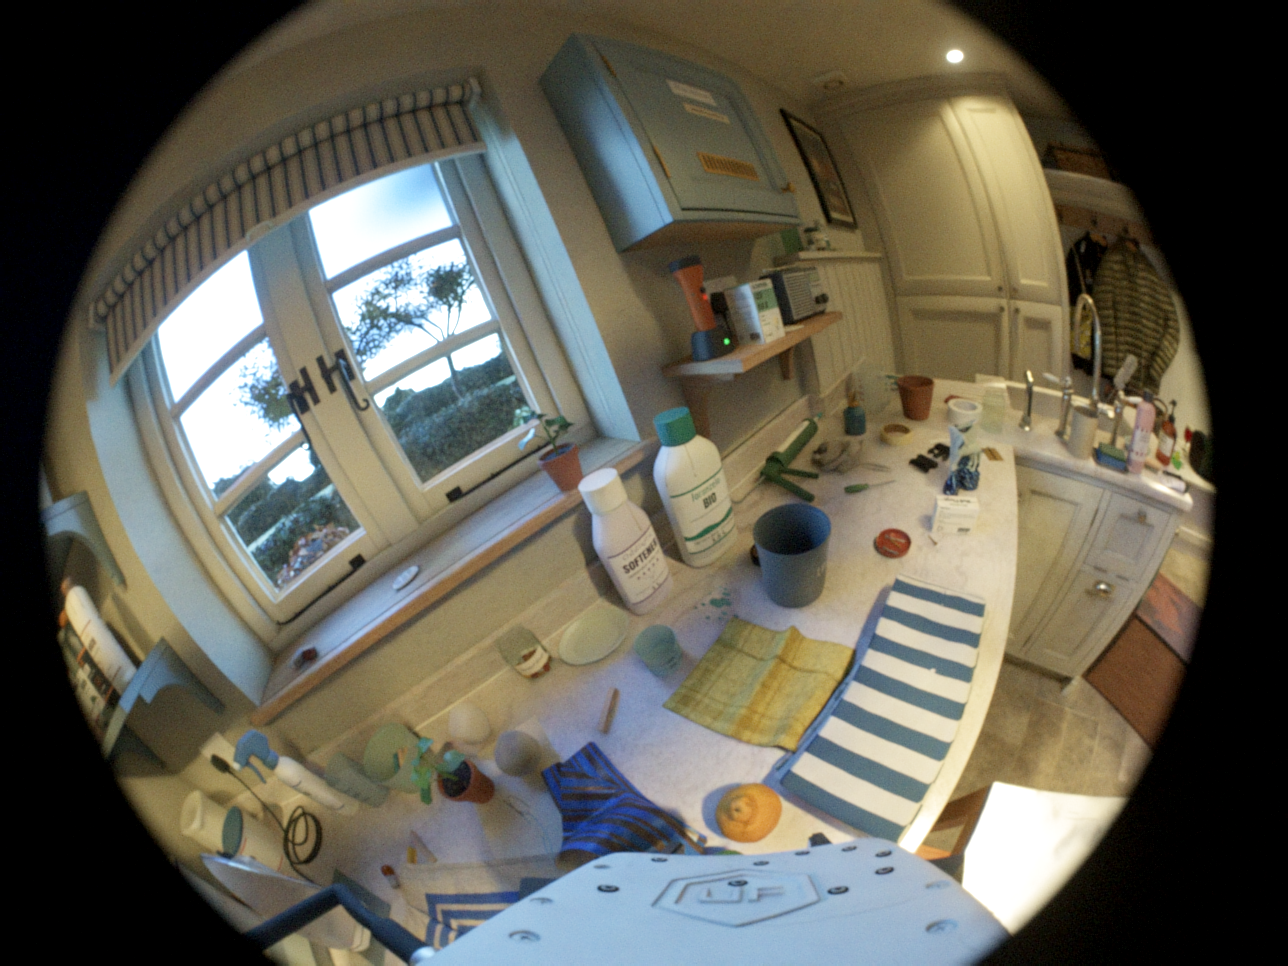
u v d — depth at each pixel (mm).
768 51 398
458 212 489
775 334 529
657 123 327
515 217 510
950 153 459
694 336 540
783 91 674
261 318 327
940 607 296
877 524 515
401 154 300
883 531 485
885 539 478
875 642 314
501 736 356
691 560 612
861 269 1051
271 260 277
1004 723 453
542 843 255
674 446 520
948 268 904
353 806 278
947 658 241
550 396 719
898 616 321
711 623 499
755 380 807
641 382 615
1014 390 668
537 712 449
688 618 525
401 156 302
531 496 601
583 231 477
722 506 581
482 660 518
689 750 334
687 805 270
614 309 549
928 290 1068
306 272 349
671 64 287
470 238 525
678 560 657
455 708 414
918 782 154
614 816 244
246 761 151
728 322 713
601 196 450
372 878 162
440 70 200
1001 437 497
